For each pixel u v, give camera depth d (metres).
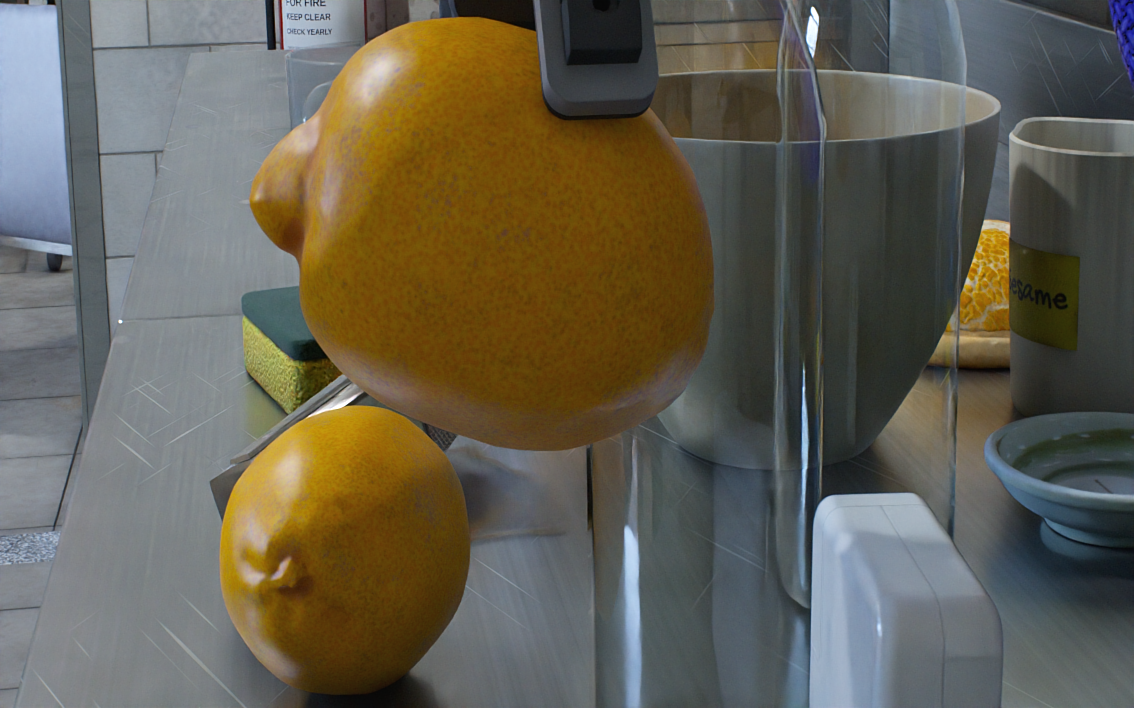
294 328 0.859
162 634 0.641
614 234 0.374
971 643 0.423
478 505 0.746
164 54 3.276
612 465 0.791
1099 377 0.813
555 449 0.403
